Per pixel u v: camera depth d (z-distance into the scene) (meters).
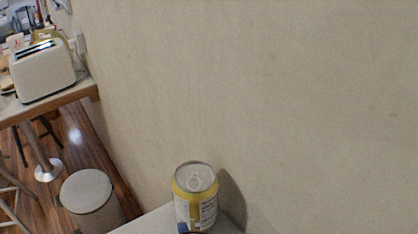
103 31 0.695
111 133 1.209
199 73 0.344
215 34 0.286
